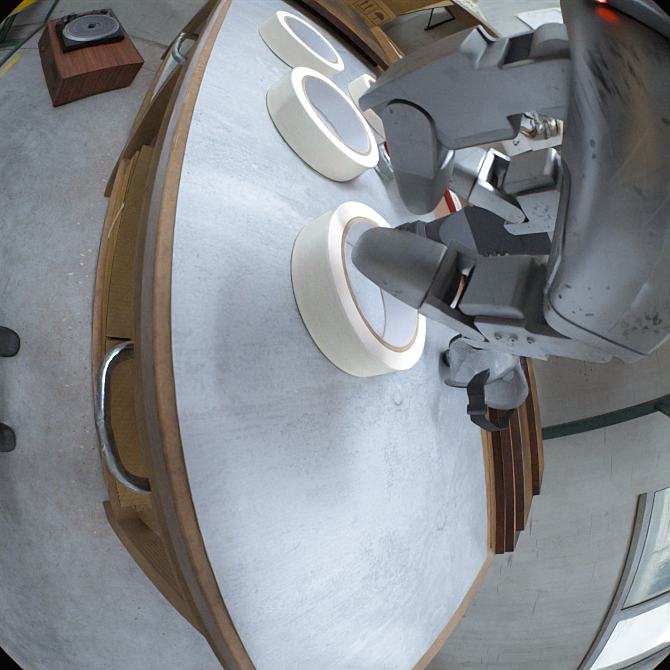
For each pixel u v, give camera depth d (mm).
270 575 104
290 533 119
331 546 135
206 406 108
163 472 93
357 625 129
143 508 418
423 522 208
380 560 160
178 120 120
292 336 151
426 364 265
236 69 158
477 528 305
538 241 185
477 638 691
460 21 803
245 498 109
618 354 53
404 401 221
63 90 480
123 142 792
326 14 311
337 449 156
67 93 514
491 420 400
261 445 122
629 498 509
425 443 234
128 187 515
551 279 59
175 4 667
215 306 121
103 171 732
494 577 732
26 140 457
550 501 679
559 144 643
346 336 150
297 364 149
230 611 84
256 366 130
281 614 99
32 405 489
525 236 191
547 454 711
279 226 161
